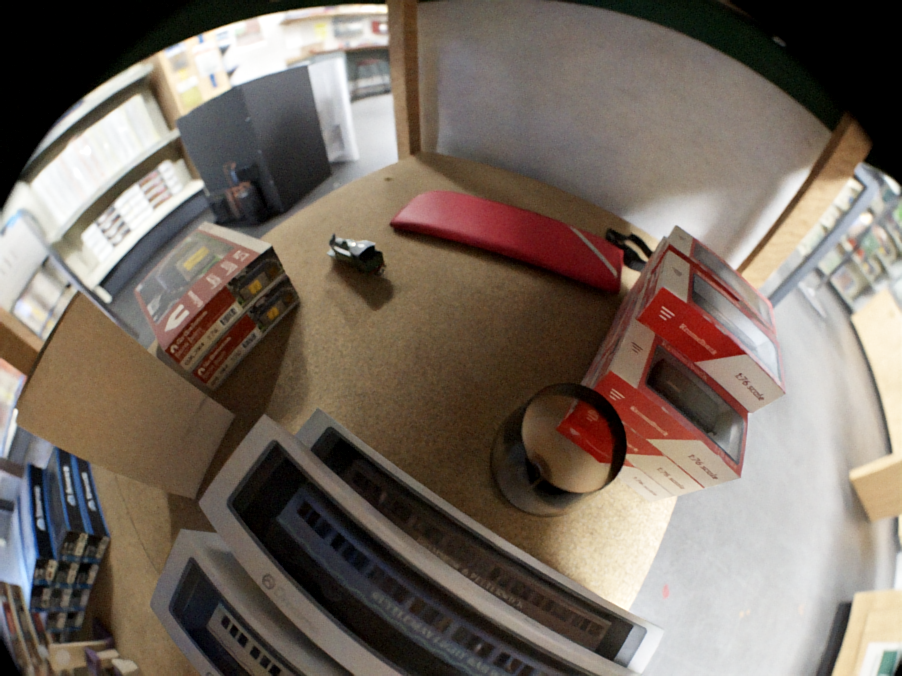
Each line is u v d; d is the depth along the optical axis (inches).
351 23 45.45
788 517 17.80
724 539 17.51
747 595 15.32
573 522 10.94
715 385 7.44
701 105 8.46
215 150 19.97
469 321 14.41
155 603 4.13
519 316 14.67
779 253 11.65
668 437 7.64
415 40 12.36
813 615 12.63
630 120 13.96
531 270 16.19
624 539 10.66
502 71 14.98
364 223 17.97
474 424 12.37
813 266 12.83
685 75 6.90
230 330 11.59
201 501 5.32
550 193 21.02
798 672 9.91
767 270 13.62
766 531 17.46
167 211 28.54
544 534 10.76
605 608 6.44
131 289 28.76
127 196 20.25
